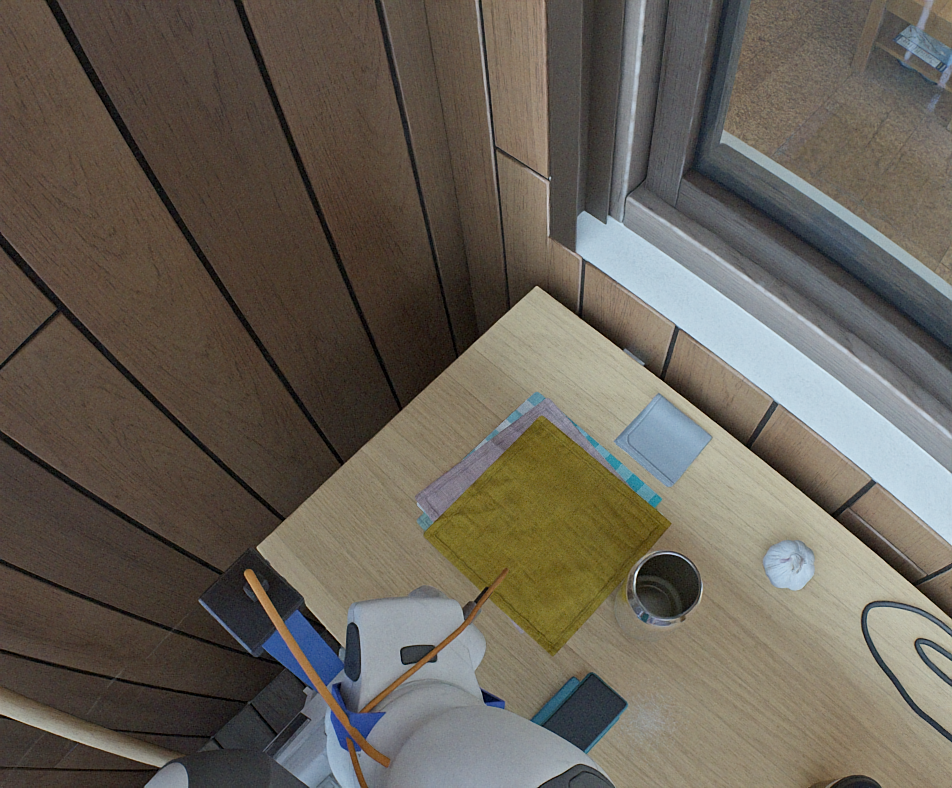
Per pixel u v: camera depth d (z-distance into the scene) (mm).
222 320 708
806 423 671
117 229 538
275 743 441
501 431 764
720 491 720
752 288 691
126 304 595
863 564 670
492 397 786
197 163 561
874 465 645
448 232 924
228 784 239
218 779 241
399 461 761
